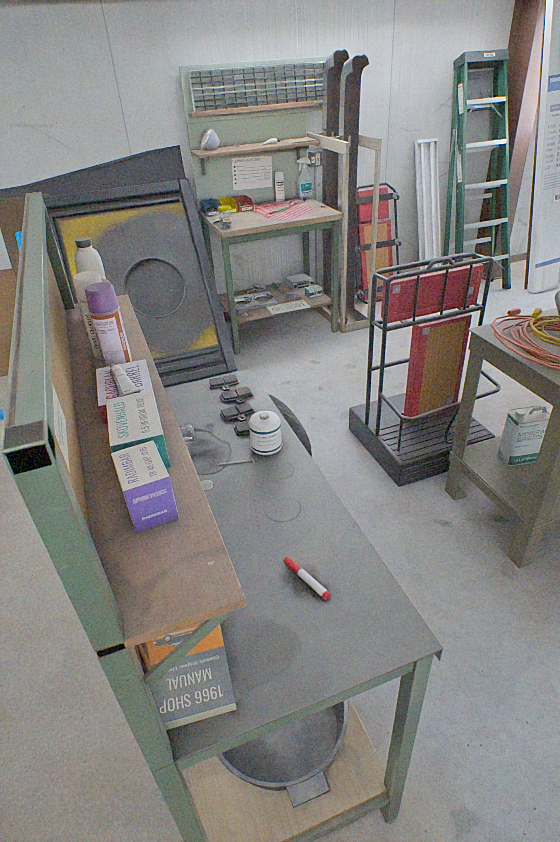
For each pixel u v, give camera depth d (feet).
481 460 7.861
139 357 4.199
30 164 10.896
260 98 11.636
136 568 2.472
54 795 5.281
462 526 7.926
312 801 4.574
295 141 11.816
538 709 5.723
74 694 6.120
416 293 7.695
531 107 13.277
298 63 11.477
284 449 5.037
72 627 6.848
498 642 6.382
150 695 2.566
